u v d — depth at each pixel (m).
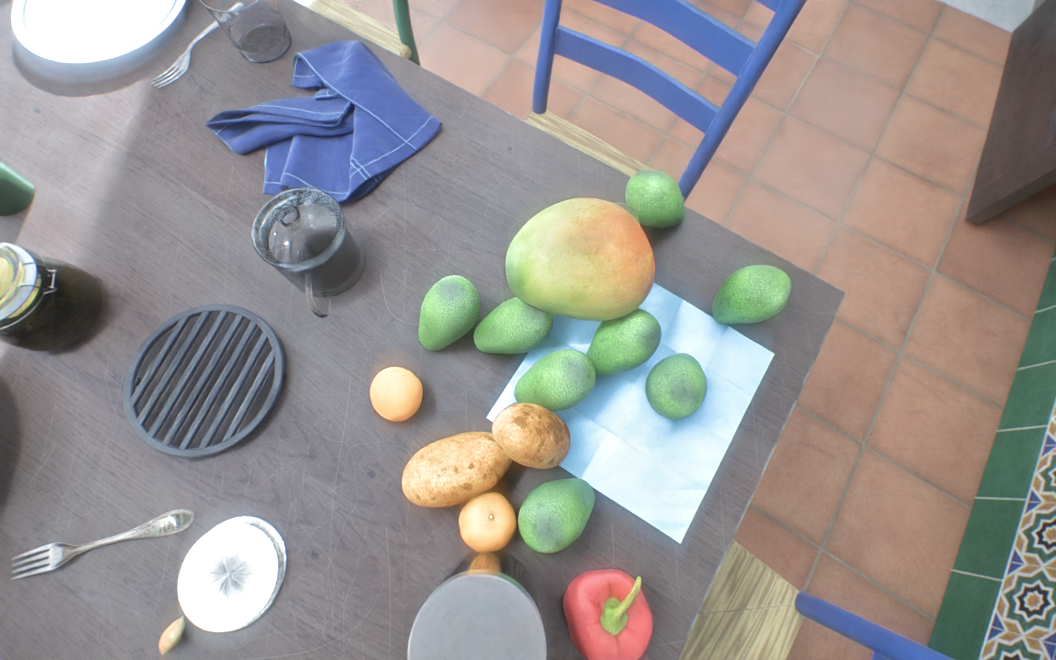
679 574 0.518
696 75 1.674
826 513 1.240
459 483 0.486
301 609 0.506
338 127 0.670
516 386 0.553
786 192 1.532
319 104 0.677
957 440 1.299
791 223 1.498
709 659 0.752
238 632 0.499
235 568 0.509
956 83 1.672
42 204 0.651
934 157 1.577
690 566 0.521
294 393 0.575
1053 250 1.476
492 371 0.585
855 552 1.212
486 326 0.557
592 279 0.470
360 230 0.642
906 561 1.207
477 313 0.555
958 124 1.618
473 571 0.393
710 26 0.742
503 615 0.372
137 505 0.536
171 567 0.517
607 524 0.533
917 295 1.427
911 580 1.194
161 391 0.558
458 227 0.644
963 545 1.207
